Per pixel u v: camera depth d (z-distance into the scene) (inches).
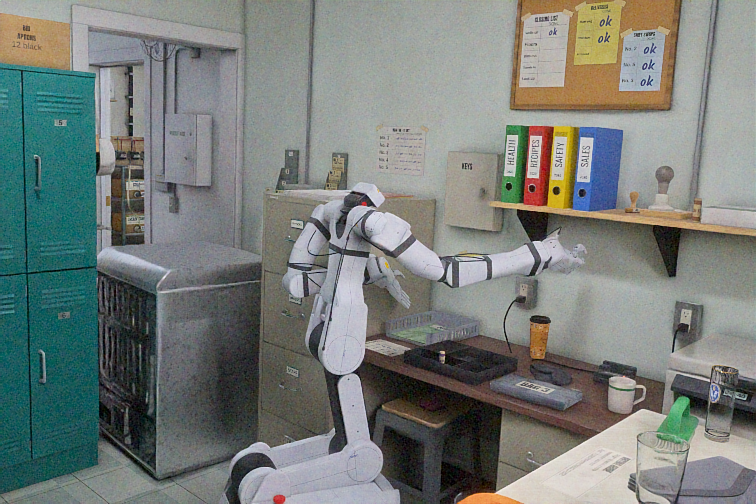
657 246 101.67
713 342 90.28
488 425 122.74
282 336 122.39
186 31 151.62
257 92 160.90
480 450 125.89
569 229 110.85
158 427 124.90
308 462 96.47
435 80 126.39
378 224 87.64
